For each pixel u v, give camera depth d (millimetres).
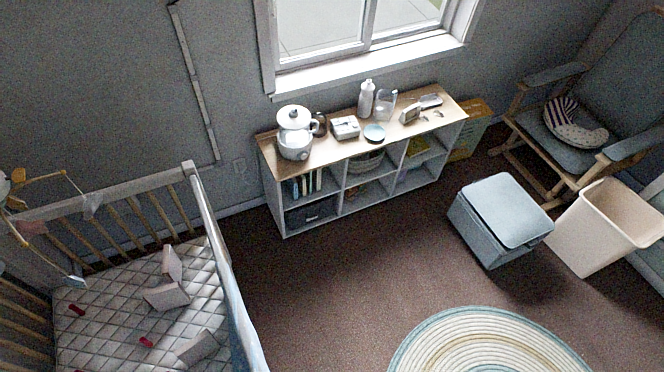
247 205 2418
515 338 2086
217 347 1505
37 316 1471
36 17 1177
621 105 2304
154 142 1731
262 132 1988
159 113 1626
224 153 1983
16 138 1440
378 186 2548
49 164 1584
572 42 2668
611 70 2317
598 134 2243
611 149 2069
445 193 2636
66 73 1338
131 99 1520
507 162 2842
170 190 1499
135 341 1507
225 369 1469
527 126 2466
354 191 2436
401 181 2586
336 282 2208
